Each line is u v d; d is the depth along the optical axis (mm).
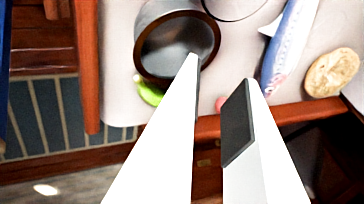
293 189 91
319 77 454
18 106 1512
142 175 71
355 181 2587
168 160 77
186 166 79
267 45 395
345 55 441
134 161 73
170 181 74
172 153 80
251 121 106
